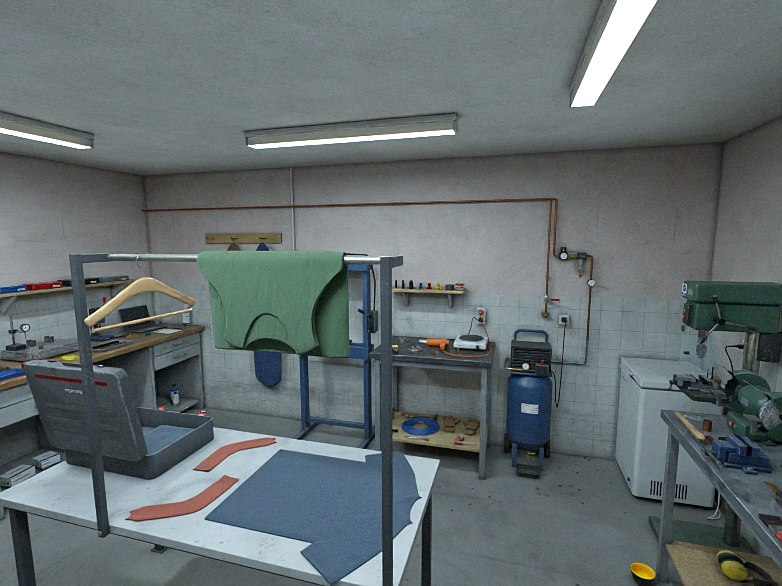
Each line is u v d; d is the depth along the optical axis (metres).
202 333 4.343
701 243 3.009
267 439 2.114
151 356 3.756
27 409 2.783
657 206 3.057
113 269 4.012
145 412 2.251
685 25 1.287
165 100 1.962
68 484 1.743
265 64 1.561
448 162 3.431
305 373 3.758
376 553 1.350
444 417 3.614
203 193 4.124
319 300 1.278
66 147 2.957
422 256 3.591
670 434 2.074
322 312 1.278
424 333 3.674
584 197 3.183
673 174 3.004
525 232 3.334
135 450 1.687
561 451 3.473
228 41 1.378
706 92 1.888
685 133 2.639
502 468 3.249
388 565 1.167
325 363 3.986
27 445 3.342
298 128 2.426
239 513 1.547
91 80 1.711
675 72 1.656
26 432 3.332
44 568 2.283
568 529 2.568
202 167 3.815
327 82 1.745
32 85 1.763
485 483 3.052
